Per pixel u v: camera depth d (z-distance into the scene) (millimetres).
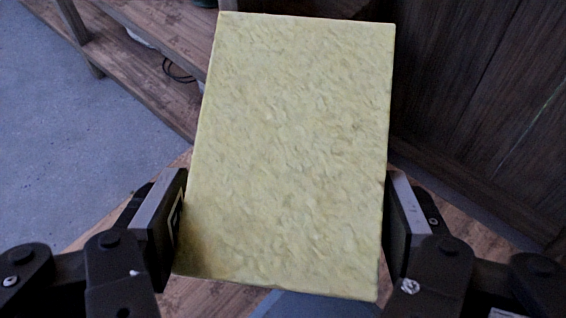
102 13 1517
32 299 97
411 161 1303
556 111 916
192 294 363
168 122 1278
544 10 802
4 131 1430
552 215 1111
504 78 952
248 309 355
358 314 183
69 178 1321
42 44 1667
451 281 90
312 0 961
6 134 1422
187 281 369
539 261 94
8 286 90
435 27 992
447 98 1104
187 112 1254
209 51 876
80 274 100
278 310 185
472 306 97
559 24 799
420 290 81
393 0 1025
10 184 1314
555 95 895
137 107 1476
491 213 1202
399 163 1326
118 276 92
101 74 1546
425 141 1263
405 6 1012
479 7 887
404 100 1220
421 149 1248
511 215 1151
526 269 93
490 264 102
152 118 1447
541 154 1014
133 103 1487
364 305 186
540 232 1116
